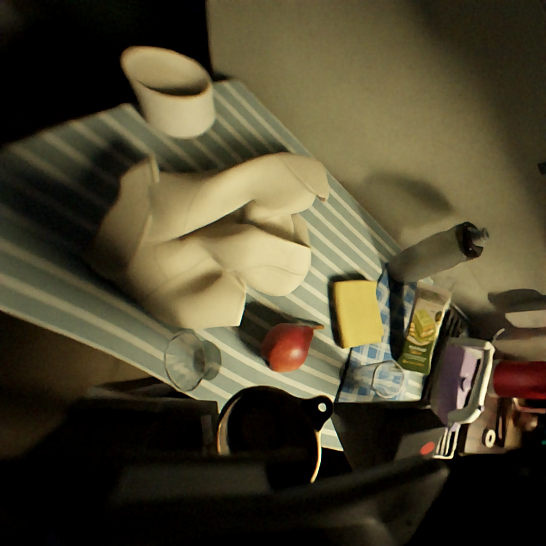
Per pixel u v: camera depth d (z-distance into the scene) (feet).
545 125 0.559
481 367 1.735
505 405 2.837
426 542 4.482
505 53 0.229
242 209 0.282
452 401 1.681
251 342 0.527
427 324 1.348
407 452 0.255
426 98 0.443
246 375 0.501
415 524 0.235
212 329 0.321
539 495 4.835
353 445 0.317
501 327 2.313
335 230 0.863
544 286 1.580
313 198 0.525
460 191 0.950
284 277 0.564
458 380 1.731
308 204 0.523
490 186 0.905
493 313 2.081
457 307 1.978
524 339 2.476
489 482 5.520
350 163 0.723
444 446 1.910
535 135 0.614
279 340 0.549
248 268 0.373
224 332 0.387
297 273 0.609
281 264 0.519
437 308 1.359
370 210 1.075
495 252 1.351
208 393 0.295
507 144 0.677
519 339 2.500
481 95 0.446
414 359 1.353
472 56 0.244
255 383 0.543
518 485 5.160
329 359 0.917
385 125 0.548
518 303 1.824
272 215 0.419
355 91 0.293
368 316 1.086
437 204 1.040
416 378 1.509
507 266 1.457
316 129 0.417
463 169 0.824
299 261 0.583
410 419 0.271
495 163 0.779
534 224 1.090
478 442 2.290
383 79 0.282
